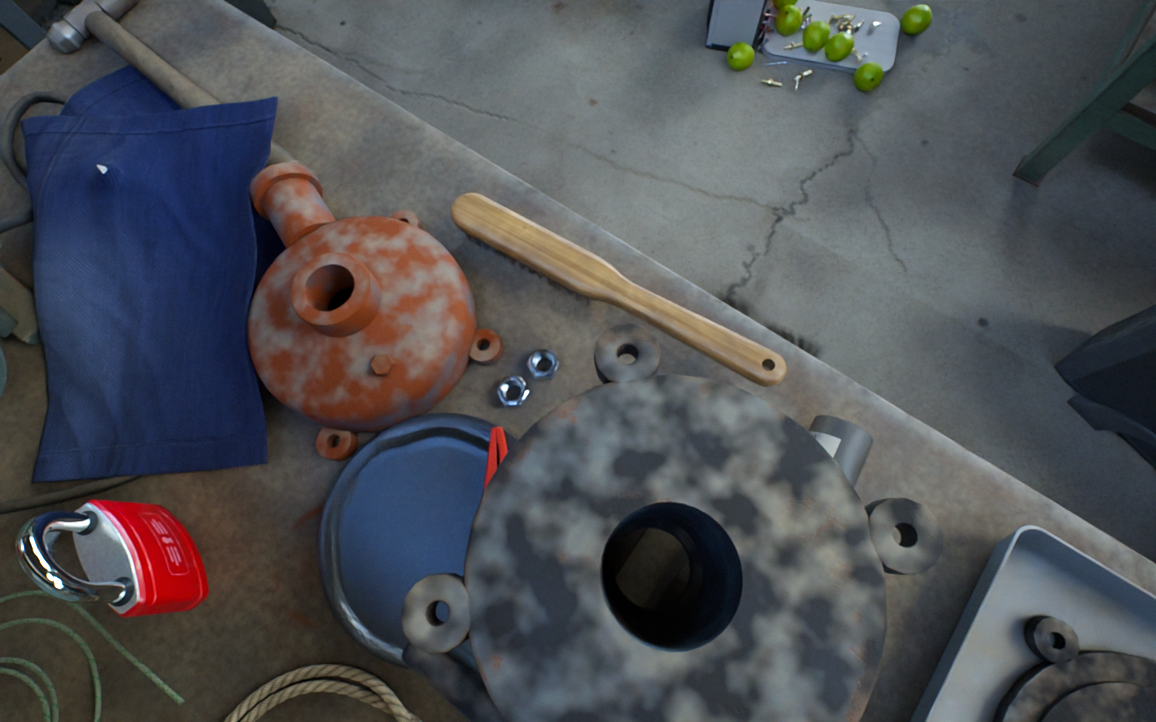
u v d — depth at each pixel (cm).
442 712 36.6
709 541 26.8
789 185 144.5
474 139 154.0
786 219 141.7
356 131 50.6
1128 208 137.5
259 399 41.2
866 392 41.2
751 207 143.3
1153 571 36.8
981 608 34.0
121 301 45.2
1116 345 110.3
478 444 40.8
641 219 144.0
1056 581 36.6
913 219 139.8
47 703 37.9
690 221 143.0
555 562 22.0
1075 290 132.2
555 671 20.9
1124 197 138.5
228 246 46.0
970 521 38.3
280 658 38.1
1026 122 146.1
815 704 20.1
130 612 34.0
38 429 43.9
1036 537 35.8
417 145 49.8
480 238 43.3
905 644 36.3
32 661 38.9
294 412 43.2
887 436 40.2
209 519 41.1
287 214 42.9
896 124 148.1
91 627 39.4
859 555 21.5
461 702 23.2
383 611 38.0
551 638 21.2
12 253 48.8
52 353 44.5
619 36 161.7
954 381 127.5
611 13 164.3
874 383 128.4
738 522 22.1
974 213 139.4
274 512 41.0
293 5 172.1
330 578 38.4
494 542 22.3
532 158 151.2
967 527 38.2
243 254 44.5
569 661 21.0
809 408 41.1
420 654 23.8
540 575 21.9
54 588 30.3
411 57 163.6
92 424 43.4
